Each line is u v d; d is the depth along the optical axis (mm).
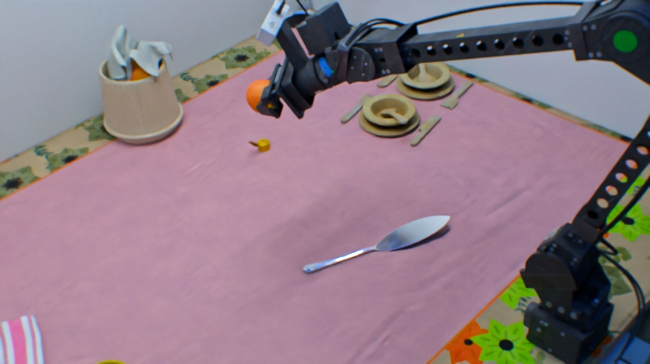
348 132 1730
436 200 1547
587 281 1234
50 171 1660
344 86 1871
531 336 1265
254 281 1398
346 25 1236
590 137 1685
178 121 1736
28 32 1611
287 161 1658
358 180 1603
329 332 1304
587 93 1699
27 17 1596
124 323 1336
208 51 1983
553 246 1158
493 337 1287
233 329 1317
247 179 1617
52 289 1402
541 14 1681
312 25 1218
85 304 1372
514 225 1486
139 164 1668
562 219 1494
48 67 1676
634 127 1662
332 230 1492
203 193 1588
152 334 1315
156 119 1691
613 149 1651
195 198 1577
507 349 1268
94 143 1731
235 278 1405
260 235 1488
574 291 1250
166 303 1366
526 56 1760
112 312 1355
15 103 1656
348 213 1527
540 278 1195
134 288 1396
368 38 1177
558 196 1544
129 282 1407
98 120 1798
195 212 1545
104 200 1582
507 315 1321
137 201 1576
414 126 1718
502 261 1415
